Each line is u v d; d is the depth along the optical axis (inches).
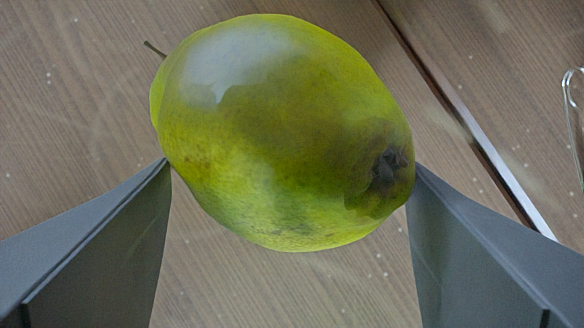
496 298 3.25
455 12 7.05
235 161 4.14
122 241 3.99
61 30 7.06
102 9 7.09
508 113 6.92
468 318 3.69
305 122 3.94
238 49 4.22
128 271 4.14
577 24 7.03
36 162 6.90
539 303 2.77
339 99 4.04
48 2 7.10
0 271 2.96
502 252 3.31
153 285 4.80
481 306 3.48
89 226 3.58
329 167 3.99
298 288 6.74
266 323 6.70
